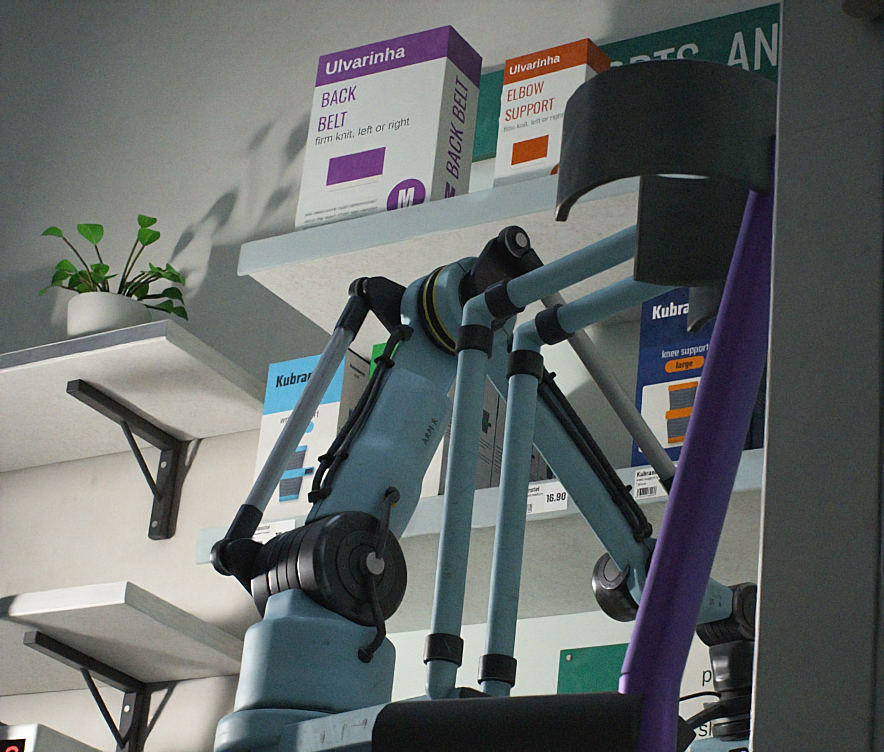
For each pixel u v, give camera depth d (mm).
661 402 2078
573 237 2279
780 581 675
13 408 2697
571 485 1709
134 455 2778
